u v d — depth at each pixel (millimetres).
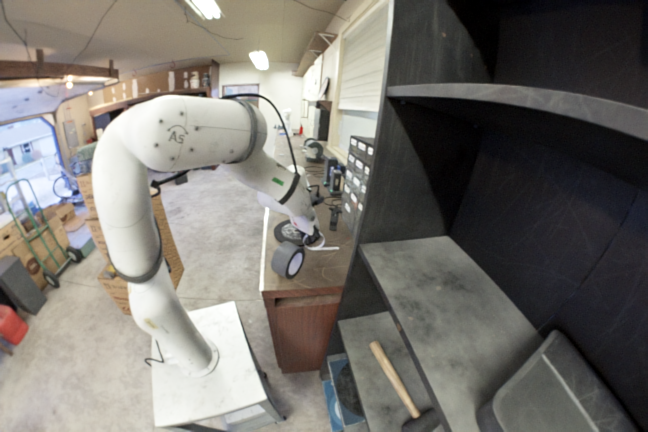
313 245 816
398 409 374
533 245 269
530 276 268
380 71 957
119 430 421
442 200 467
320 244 826
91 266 1378
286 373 1038
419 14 239
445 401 167
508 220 335
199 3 961
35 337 506
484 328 260
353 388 675
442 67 298
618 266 93
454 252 469
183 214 2578
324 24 1835
